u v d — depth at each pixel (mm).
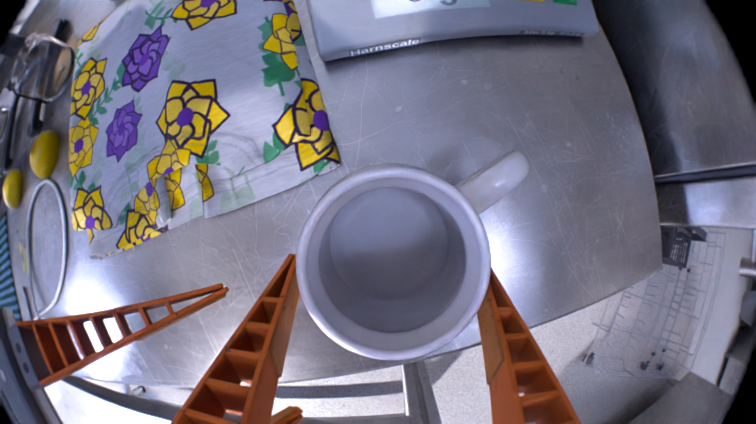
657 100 210
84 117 236
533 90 230
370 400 1152
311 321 241
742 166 95
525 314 234
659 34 160
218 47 229
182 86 224
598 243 230
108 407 400
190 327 246
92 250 240
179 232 245
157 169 233
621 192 228
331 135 233
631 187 227
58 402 416
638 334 1058
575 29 205
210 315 245
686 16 97
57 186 253
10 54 131
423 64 234
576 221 231
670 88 181
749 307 790
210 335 245
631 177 227
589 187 230
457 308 121
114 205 240
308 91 231
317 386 1160
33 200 254
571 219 231
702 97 134
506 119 232
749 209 90
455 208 118
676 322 1078
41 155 225
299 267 115
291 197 240
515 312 106
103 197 240
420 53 234
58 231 254
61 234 253
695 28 93
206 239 244
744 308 916
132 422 398
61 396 413
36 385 62
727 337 1027
